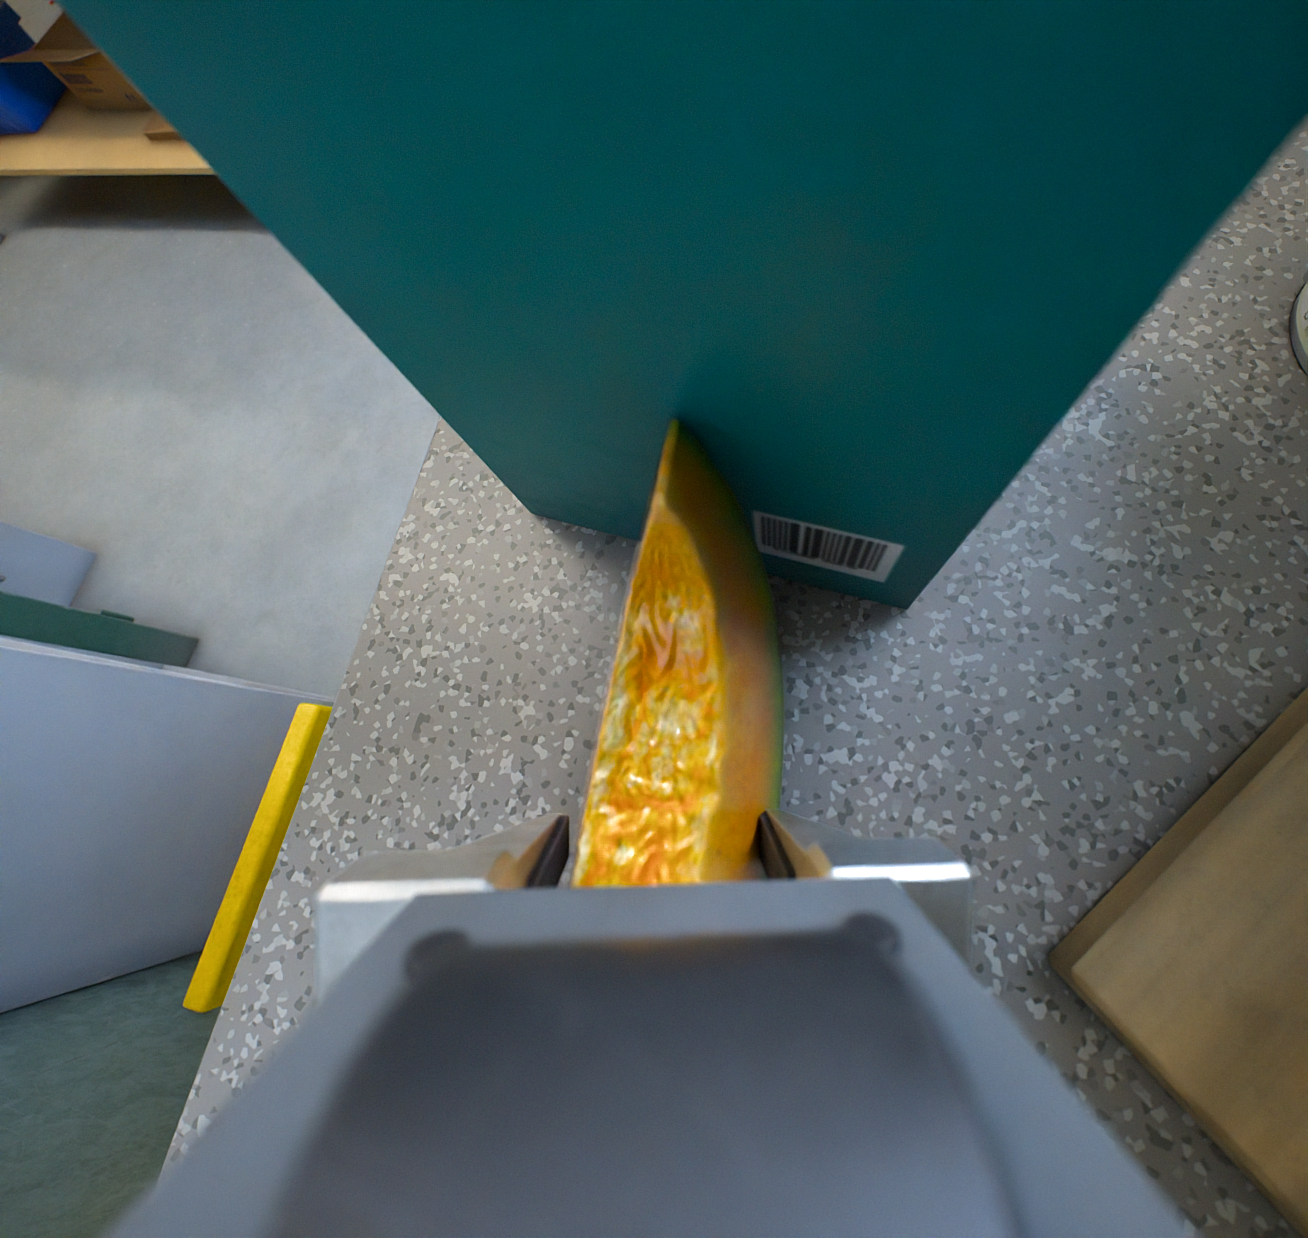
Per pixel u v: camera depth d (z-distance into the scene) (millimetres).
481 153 59
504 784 148
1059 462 153
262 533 1334
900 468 88
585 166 56
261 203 77
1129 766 129
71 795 504
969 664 141
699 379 83
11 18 1516
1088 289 52
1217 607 137
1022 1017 118
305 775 504
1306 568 137
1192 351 158
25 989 492
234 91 61
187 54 59
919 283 57
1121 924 110
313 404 1437
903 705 140
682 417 94
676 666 108
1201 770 127
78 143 1557
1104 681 135
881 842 84
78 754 505
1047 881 124
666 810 104
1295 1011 102
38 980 500
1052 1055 115
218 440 1445
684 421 95
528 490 152
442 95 54
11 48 1530
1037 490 152
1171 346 159
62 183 1901
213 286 1631
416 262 78
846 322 64
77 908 521
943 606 146
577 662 155
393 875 71
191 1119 134
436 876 71
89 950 536
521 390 102
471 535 173
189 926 628
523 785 147
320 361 1479
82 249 1773
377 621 168
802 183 51
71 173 1540
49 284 1742
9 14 1511
